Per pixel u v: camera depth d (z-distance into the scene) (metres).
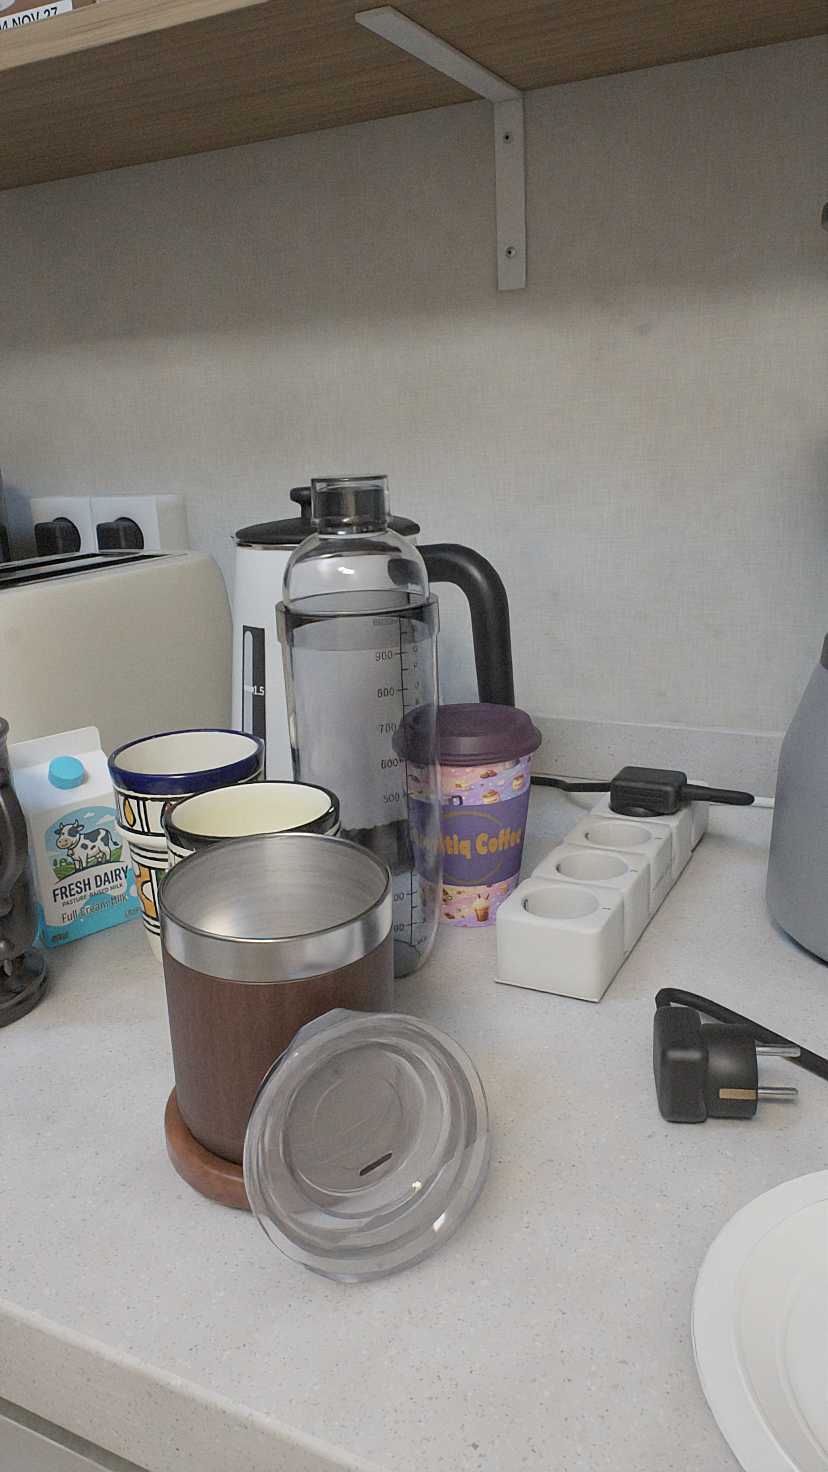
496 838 0.598
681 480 0.776
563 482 0.815
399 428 0.864
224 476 0.952
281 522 0.685
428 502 0.870
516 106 0.753
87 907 0.626
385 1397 0.323
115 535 0.944
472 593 0.646
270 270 0.878
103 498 0.968
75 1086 0.484
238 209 0.876
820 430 0.726
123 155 0.871
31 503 1.007
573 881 0.575
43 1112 0.467
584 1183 0.408
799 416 0.729
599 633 0.835
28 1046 0.518
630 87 0.722
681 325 0.748
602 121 0.735
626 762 0.838
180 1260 0.380
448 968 0.573
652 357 0.762
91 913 0.628
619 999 0.535
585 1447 0.304
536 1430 0.310
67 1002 0.557
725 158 0.708
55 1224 0.400
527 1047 0.498
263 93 0.727
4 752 0.529
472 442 0.839
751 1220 0.362
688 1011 0.458
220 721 0.831
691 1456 0.300
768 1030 0.482
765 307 0.721
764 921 0.608
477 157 0.779
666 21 0.628
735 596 0.781
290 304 0.878
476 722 0.612
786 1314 0.333
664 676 0.820
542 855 0.714
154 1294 0.365
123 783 0.550
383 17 0.590
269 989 0.370
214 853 0.434
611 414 0.786
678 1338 0.338
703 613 0.794
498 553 0.855
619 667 0.835
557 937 0.529
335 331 0.866
